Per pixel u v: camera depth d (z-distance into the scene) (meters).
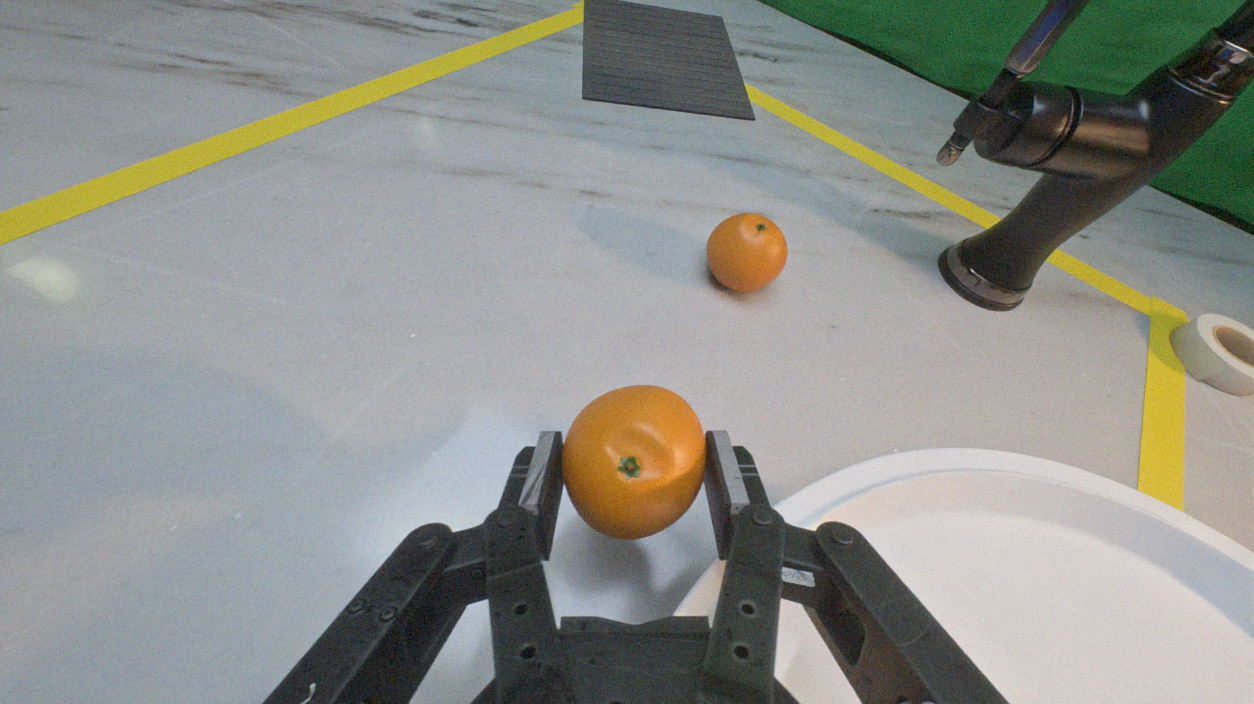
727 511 0.129
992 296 0.347
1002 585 0.172
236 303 0.261
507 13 0.492
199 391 0.232
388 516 0.215
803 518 0.162
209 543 0.198
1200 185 0.488
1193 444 0.313
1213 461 0.307
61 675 0.170
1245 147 0.455
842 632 0.114
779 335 0.309
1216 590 0.181
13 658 0.170
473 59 0.433
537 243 0.321
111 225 0.277
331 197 0.315
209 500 0.207
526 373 0.265
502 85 0.418
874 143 0.462
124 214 0.282
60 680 0.169
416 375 0.254
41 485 0.201
